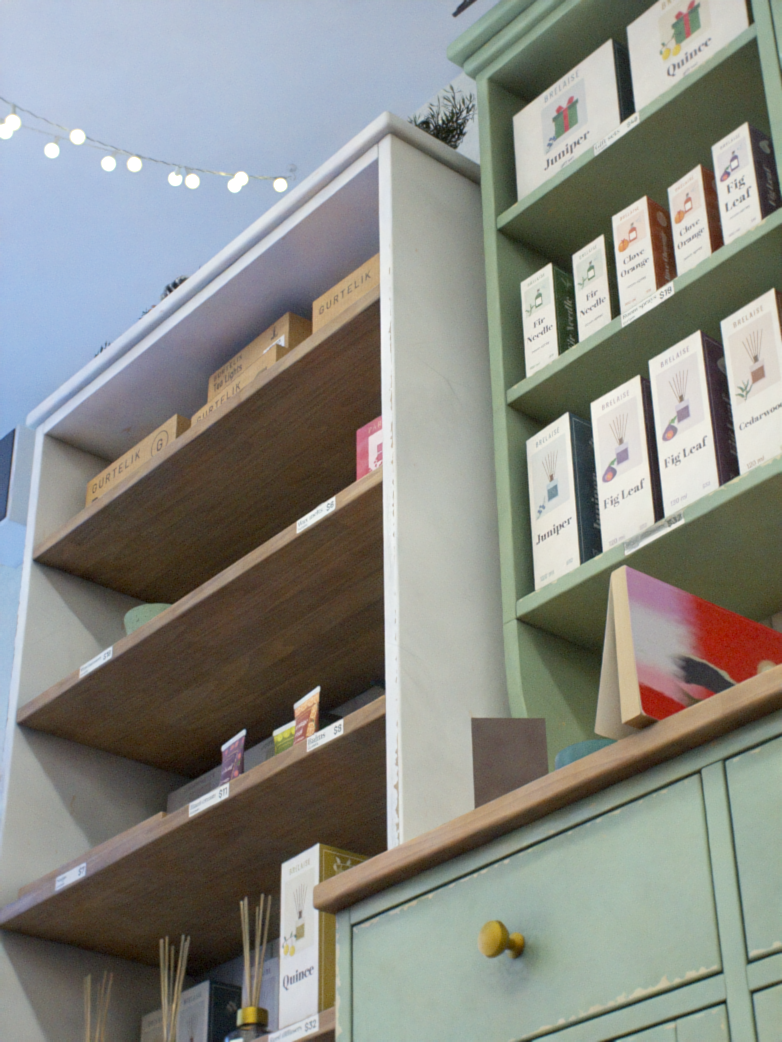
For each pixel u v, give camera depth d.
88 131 3.246
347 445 2.681
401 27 3.062
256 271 2.722
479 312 2.490
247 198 3.390
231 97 3.185
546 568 2.175
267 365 2.702
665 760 1.579
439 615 2.190
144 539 2.879
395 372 2.324
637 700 1.578
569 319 2.348
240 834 2.372
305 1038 2.018
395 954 1.757
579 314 2.310
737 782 1.510
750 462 1.991
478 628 2.225
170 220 3.436
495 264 2.434
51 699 2.720
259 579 2.451
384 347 2.357
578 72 2.482
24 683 2.820
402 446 2.273
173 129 3.245
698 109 2.292
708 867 1.504
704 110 2.293
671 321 2.191
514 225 2.459
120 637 2.975
